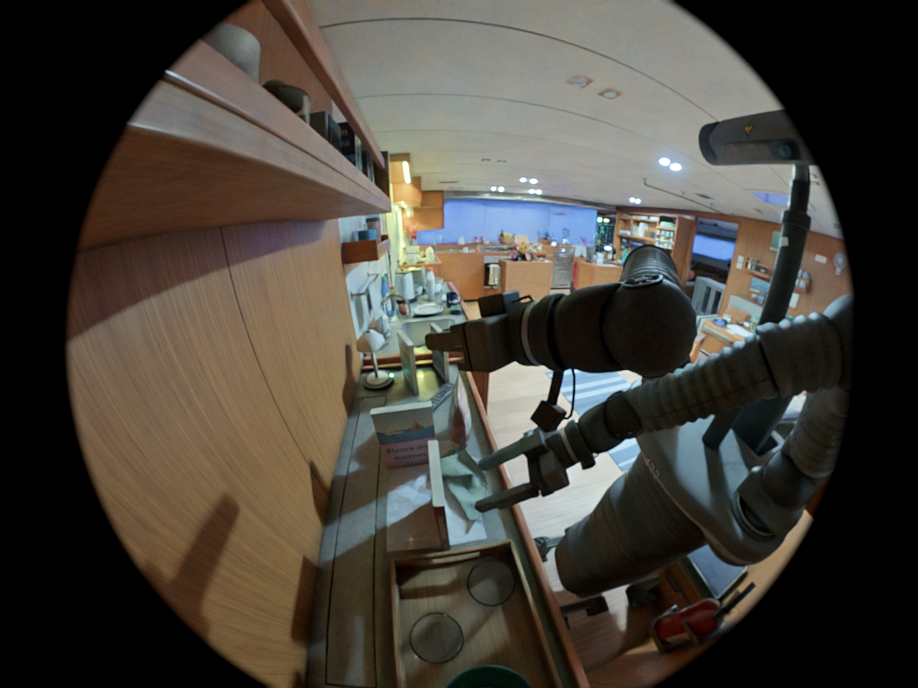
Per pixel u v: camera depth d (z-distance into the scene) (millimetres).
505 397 2234
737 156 239
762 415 343
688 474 352
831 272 1094
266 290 370
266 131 75
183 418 173
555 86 712
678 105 588
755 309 2171
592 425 320
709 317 2847
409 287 1740
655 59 388
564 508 1250
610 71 529
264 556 230
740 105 389
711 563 499
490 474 585
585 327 177
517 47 497
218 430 224
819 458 110
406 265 3221
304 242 526
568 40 424
